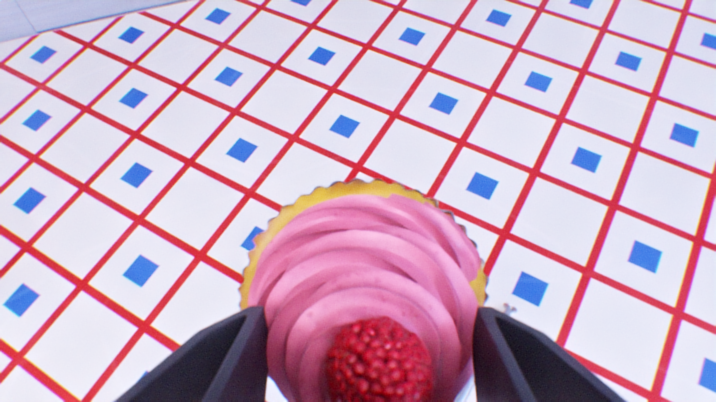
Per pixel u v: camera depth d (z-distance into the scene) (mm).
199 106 596
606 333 438
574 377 98
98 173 553
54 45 665
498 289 464
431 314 113
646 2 652
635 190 509
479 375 115
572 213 500
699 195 503
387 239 120
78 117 597
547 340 103
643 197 505
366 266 119
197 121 584
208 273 486
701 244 476
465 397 405
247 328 109
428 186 524
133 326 462
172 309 469
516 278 468
